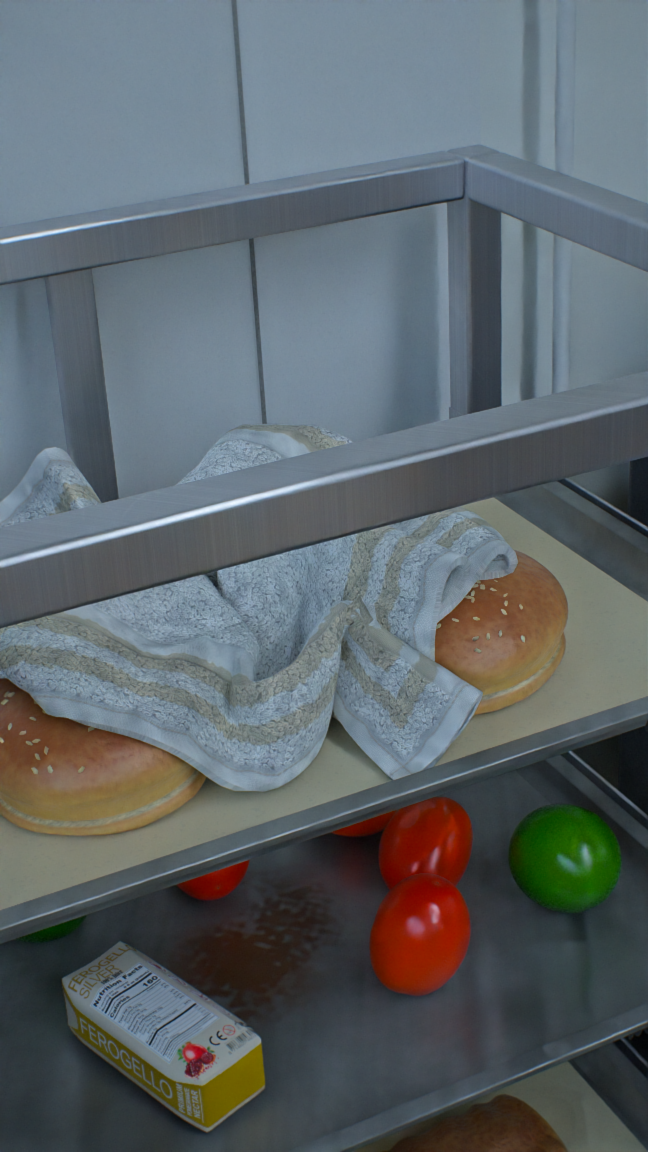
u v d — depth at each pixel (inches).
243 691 26.96
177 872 24.96
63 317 35.22
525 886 34.91
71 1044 32.64
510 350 43.57
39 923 24.19
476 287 38.89
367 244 40.33
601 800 37.90
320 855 37.65
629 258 32.66
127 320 38.31
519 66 40.32
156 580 21.48
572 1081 40.60
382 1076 31.44
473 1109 37.93
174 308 38.72
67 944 35.35
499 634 28.70
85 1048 32.53
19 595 20.67
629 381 24.57
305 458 22.64
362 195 36.59
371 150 39.37
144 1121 30.74
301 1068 31.74
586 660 30.89
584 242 33.94
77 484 30.26
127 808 26.48
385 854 35.38
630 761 46.84
